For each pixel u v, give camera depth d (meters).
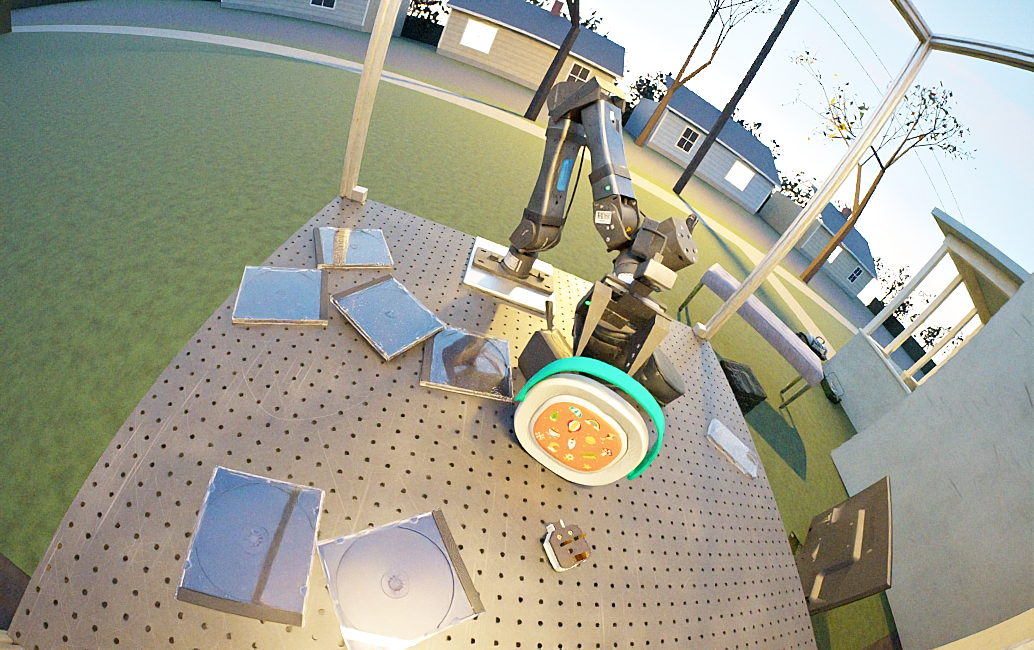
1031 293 0.964
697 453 0.615
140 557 0.210
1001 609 0.629
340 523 0.328
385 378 0.480
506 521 0.401
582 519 0.438
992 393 1.177
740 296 0.868
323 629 0.249
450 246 0.783
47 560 0.151
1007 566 0.718
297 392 0.410
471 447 0.458
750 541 0.507
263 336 0.441
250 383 0.388
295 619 0.239
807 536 1.463
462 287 0.693
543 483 0.458
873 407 2.921
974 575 0.899
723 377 0.866
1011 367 1.068
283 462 0.345
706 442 0.648
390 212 0.793
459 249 0.788
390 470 0.393
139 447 0.273
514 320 0.682
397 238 0.728
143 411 0.300
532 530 0.404
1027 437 0.865
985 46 0.216
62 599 0.141
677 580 0.412
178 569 0.223
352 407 0.429
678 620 0.367
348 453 0.391
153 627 0.177
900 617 1.233
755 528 0.530
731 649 0.349
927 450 1.559
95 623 0.148
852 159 0.572
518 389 0.562
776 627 0.388
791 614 0.412
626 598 0.374
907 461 1.688
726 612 0.392
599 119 0.512
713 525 0.504
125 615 0.171
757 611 0.404
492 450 0.466
